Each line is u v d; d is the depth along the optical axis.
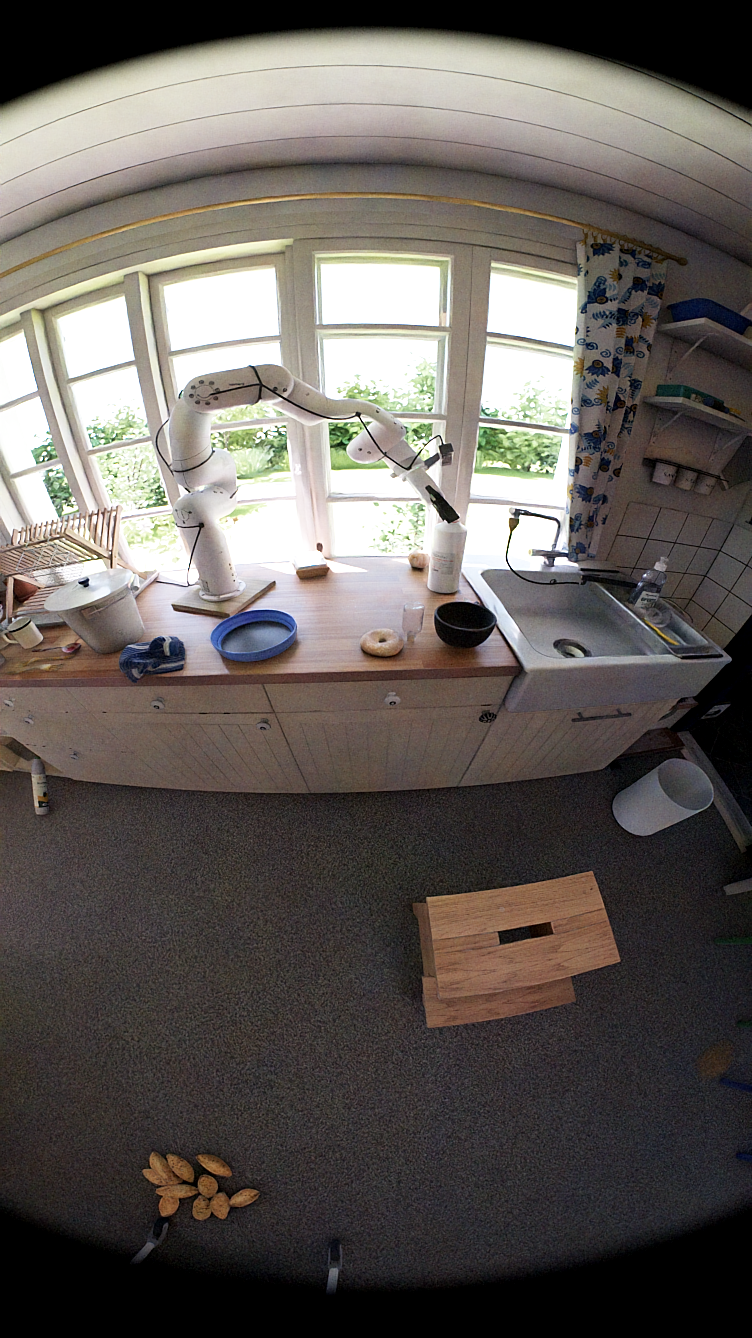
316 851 1.057
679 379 0.598
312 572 0.944
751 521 0.820
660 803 0.882
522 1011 0.470
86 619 0.582
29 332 0.406
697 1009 0.446
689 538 1.040
